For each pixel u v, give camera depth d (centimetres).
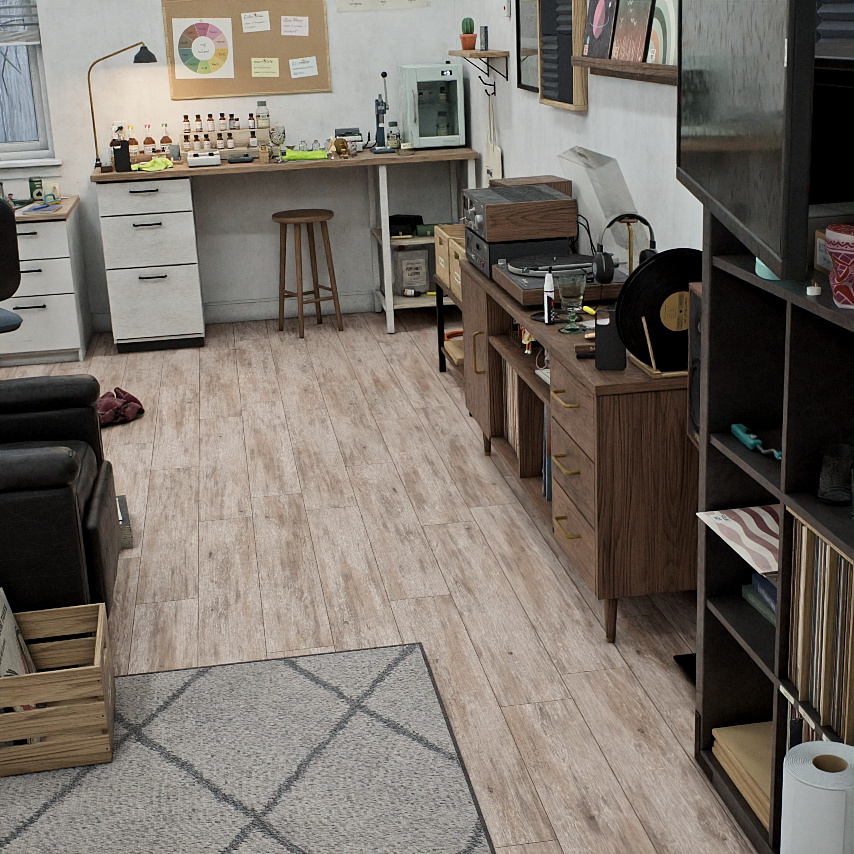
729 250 259.7
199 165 667.2
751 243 172.6
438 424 544.0
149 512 460.8
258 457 513.3
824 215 243.5
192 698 331.6
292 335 707.5
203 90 708.6
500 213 442.5
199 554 422.5
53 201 675.7
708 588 279.5
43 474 320.5
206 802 287.2
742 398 268.8
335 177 733.2
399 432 536.0
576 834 271.3
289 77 713.6
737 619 269.7
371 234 737.5
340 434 536.9
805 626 233.1
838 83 200.0
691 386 313.2
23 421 389.3
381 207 681.1
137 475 499.1
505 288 424.5
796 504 230.2
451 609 375.7
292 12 704.7
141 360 669.4
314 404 580.0
